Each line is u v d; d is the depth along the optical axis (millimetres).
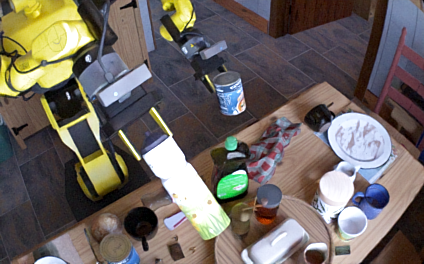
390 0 1653
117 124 581
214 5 3298
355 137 1172
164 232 997
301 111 1281
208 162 1155
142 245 909
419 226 1631
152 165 598
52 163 2129
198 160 1162
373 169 1080
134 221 1001
